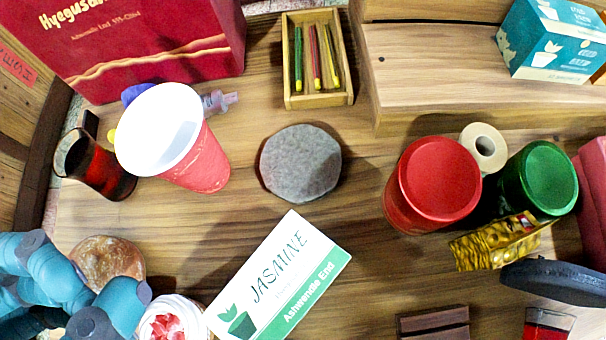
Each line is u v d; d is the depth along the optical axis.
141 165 0.211
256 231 0.272
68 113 1.326
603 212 0.193
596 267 0.201
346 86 0.302
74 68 0.275
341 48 0.313
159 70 0.310
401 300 0.237
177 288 0.259
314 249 0.195
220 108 0.303
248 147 0.304
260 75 0.337
